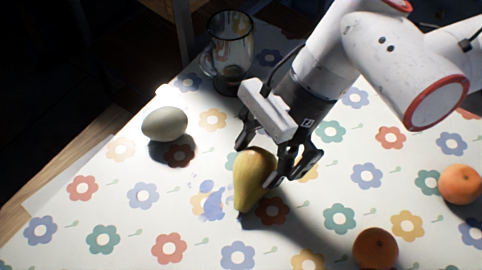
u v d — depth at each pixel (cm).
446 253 68.2
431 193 73.9
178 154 79.5
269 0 106.6
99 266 68.6
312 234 70.6
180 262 68.7
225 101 85.9
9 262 69.2
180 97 86.7
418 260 67.7
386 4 51.7
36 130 178.9
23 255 69.8
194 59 92.3
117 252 69.8
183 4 86.2
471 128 80.9
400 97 48.2
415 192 74.1
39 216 73.5
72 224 72.6
